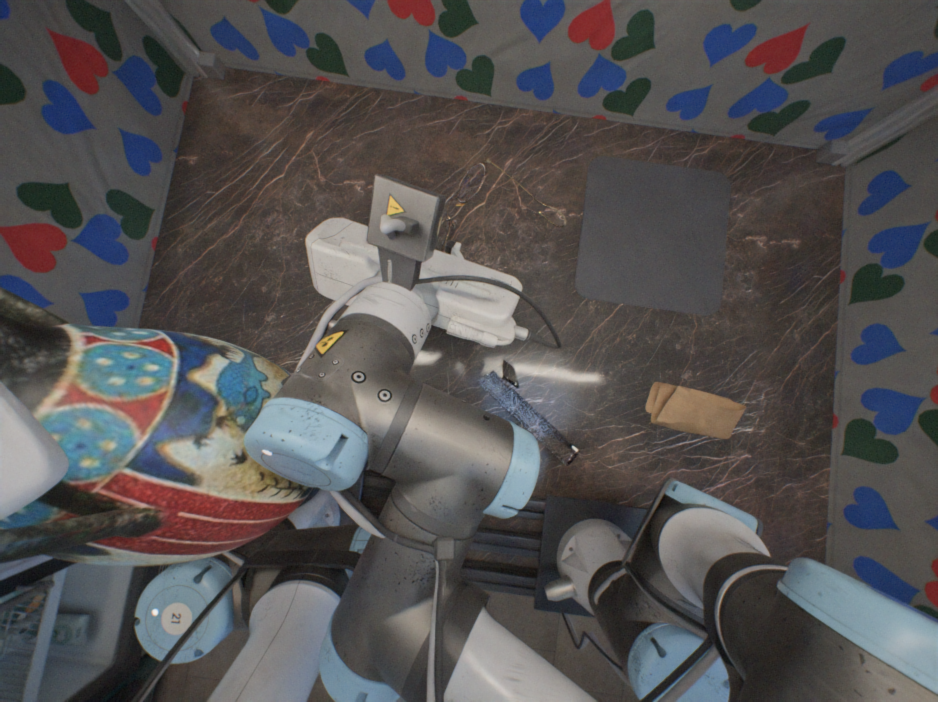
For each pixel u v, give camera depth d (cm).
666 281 55.6
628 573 34.5
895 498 45.3
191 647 28.0
